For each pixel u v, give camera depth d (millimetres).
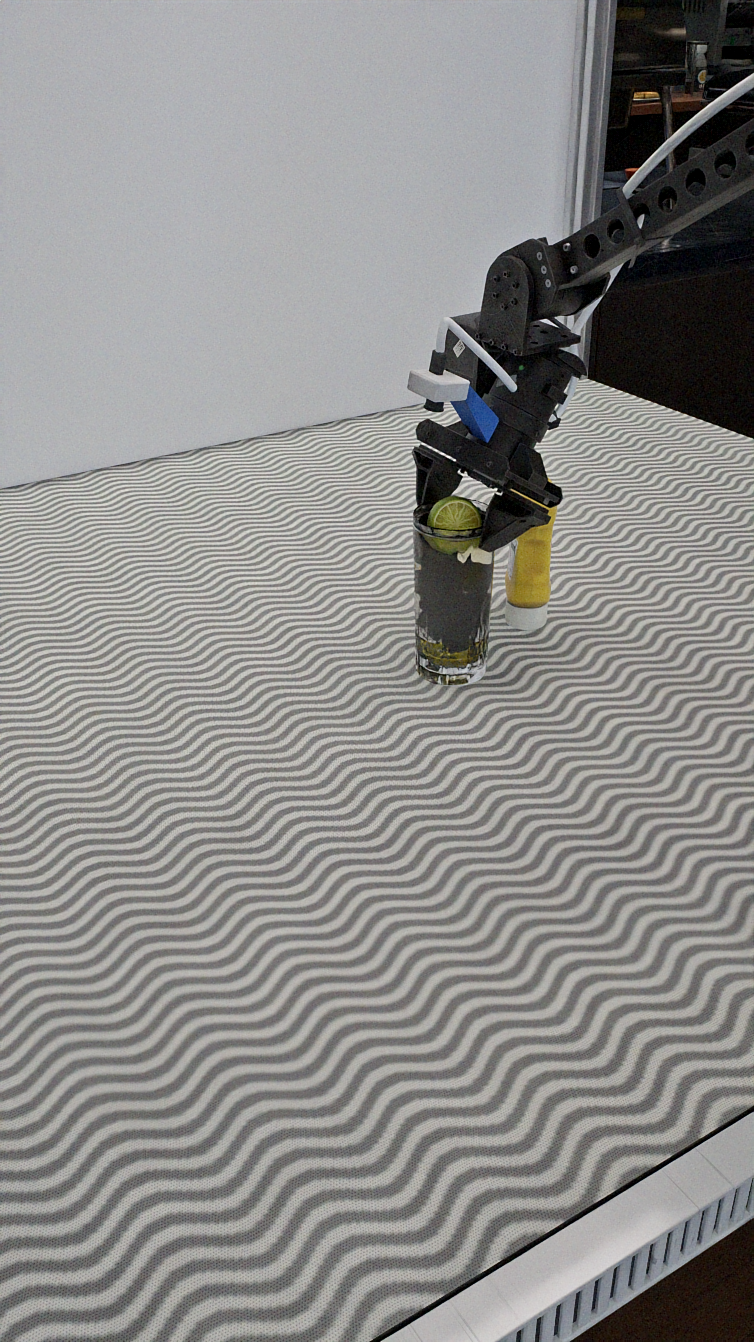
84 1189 653
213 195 1541
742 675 1125
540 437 1040
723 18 5616
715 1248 1442
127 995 777
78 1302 597
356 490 1540
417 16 1586
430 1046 738
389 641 1189
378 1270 610
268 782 982
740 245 2184
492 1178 657
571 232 1847
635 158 5451
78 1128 687
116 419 1599
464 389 971
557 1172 660
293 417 1741
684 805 950
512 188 1776
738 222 2334
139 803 958
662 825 928
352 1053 734
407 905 850
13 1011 766
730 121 2779
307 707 1082
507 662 1150
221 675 1133
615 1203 646
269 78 1517
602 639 1189
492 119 1710
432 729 1049
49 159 1419
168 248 1539
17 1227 633
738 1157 671
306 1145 676
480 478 1011
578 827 927
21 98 1376
